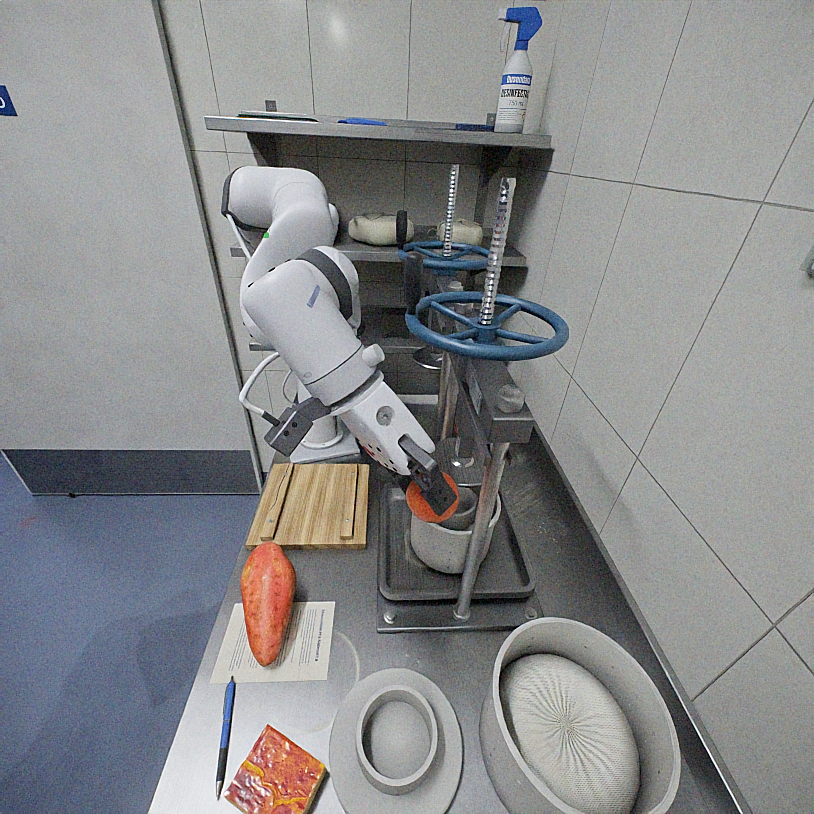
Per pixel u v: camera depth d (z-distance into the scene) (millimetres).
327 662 625
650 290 655
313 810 486
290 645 644
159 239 1340
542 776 462
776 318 445
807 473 411
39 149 1185
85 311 1466
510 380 495
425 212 1381
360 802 486
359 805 483
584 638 557
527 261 1213
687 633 568
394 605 697
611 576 719
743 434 484
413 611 690
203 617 1513
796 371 423
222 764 512
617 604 700
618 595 698
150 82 1111
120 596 1568
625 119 727
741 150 490
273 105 1190
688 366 572
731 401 501
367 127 969
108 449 1832
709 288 536
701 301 550
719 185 522
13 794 1087
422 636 666
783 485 435
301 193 531
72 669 1347
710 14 539
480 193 1350
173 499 1999
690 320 569
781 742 434
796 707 419
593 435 826
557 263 1005
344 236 1305
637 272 689
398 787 475
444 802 489
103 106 1136
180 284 1427
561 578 770
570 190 939
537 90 1147
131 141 1185
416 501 461
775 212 447
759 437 463
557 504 933
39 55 1068
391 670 610
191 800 489
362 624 679
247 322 439
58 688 1299
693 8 569
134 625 1478
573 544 839
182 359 1594
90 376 1617
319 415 395
